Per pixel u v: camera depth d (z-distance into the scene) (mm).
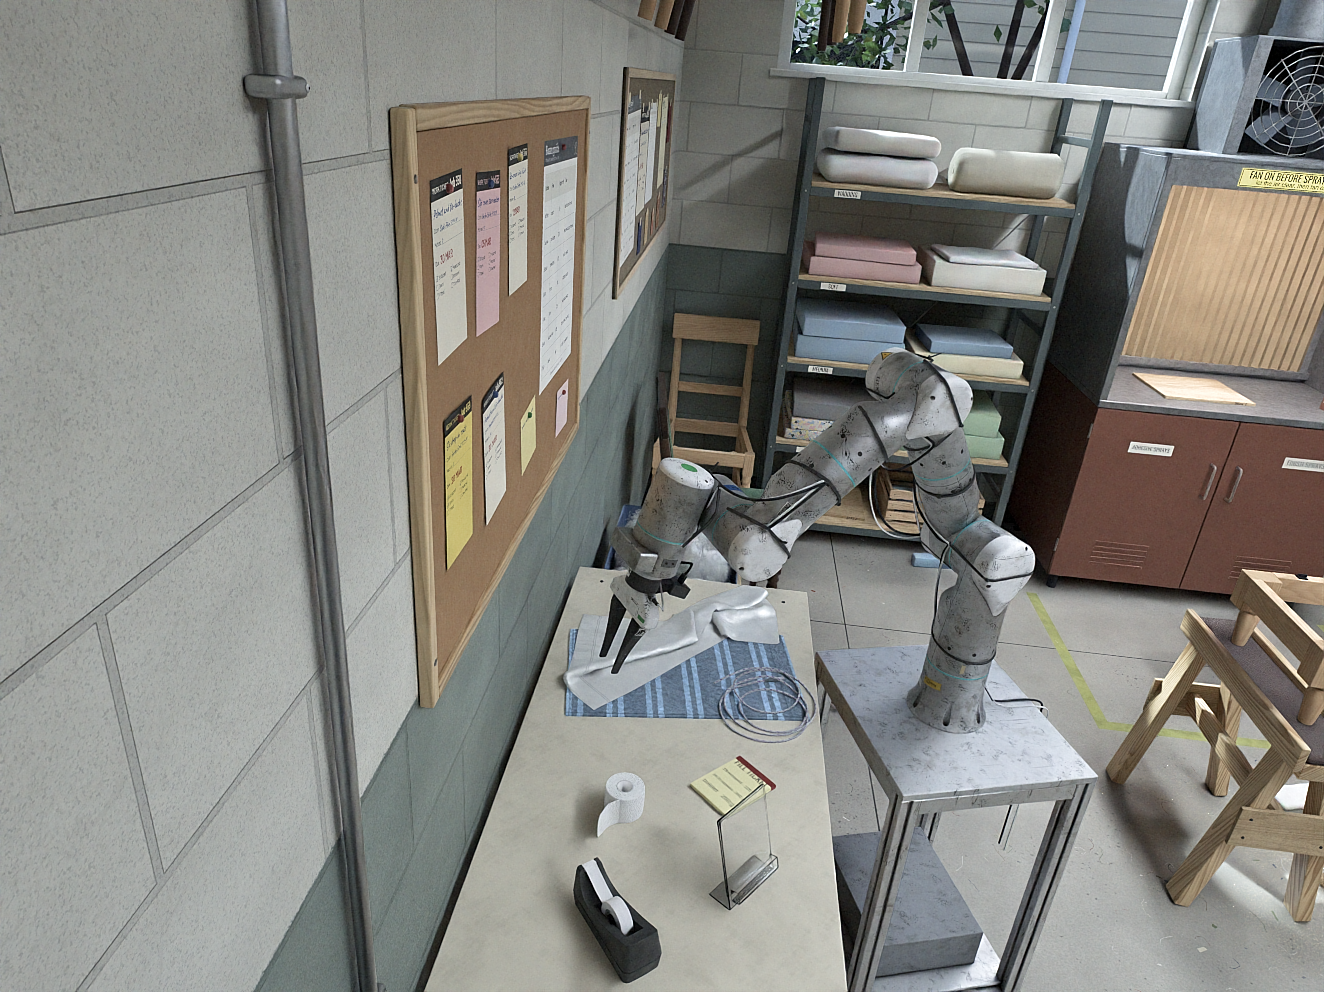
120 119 453
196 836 599
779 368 3768
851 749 2845
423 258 875
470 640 1270
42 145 405
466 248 1010
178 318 518
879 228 3974
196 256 529
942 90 3721
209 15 517
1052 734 1798
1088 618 3689
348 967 917
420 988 1204
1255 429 3484
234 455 595
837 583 3802
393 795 1002
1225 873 2487
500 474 1277
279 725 703
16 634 421
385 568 900
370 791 926
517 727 1694
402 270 840
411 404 897
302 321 632
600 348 2254
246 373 599
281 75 566
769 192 3957
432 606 1008
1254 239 3737
